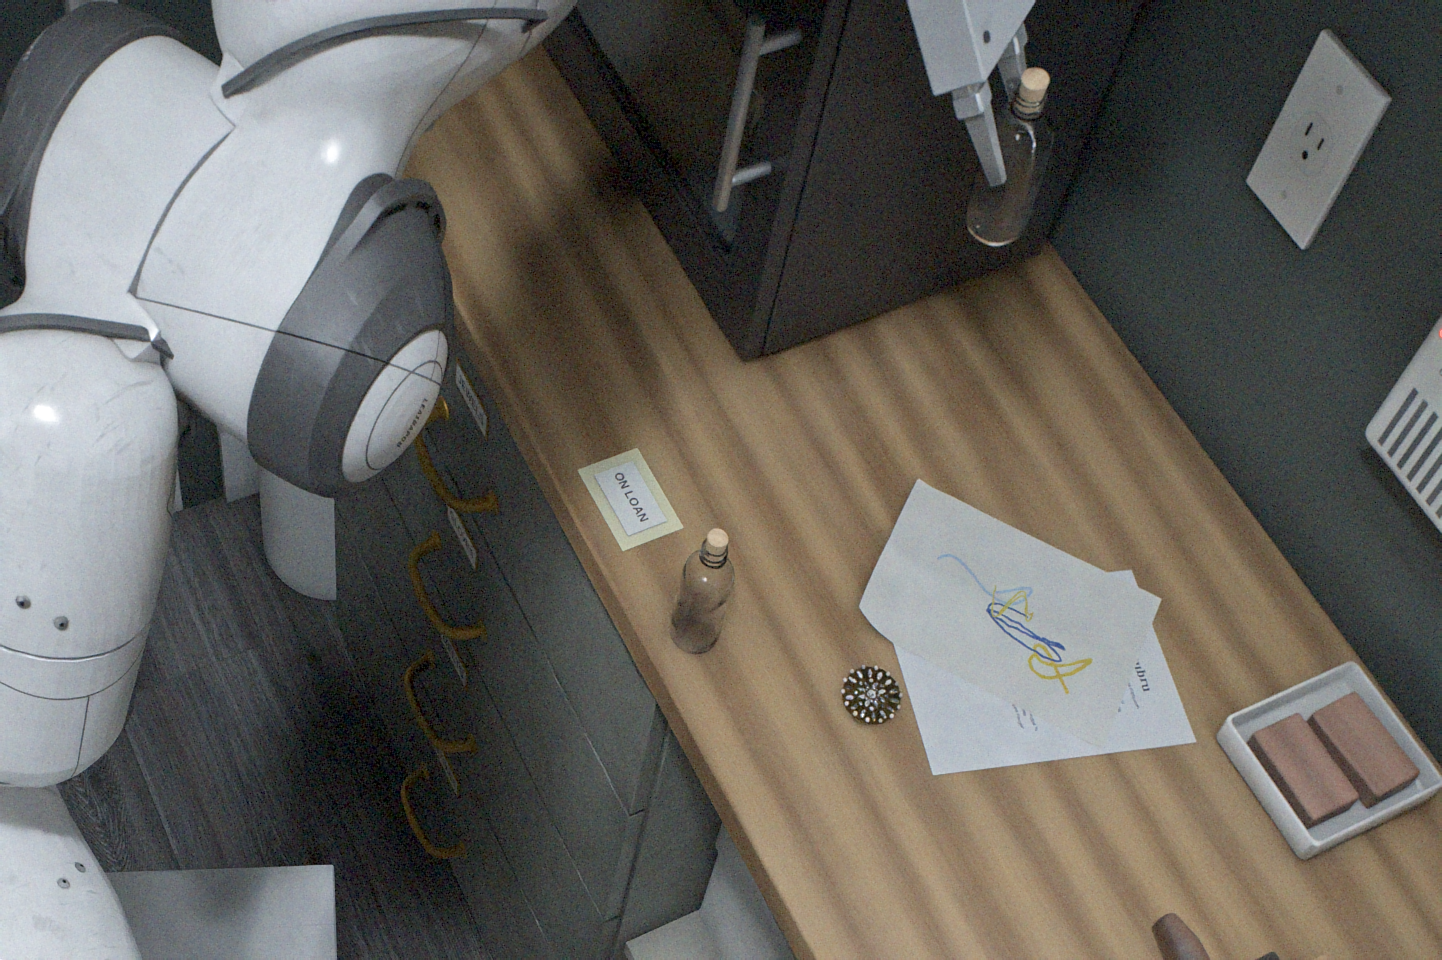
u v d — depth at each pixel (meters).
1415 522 1.237
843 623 1.311
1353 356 1.240
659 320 1.433
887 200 1.323
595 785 1.529
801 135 1.226
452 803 2.007
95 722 0.782
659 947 1.675
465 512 1.530
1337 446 1.279
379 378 0.684
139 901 1.278
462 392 1.514
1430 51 1.108
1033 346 1.443
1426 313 1.173
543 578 1.481
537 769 1.668
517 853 1.825
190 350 0.696
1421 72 1.118
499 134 1.517
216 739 2.307
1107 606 1.330
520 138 1.516
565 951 1.778
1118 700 1.293
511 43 0.705
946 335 1.443
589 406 1.390
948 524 1.356
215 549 2.440
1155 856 1.238
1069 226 1.468
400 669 2.029
